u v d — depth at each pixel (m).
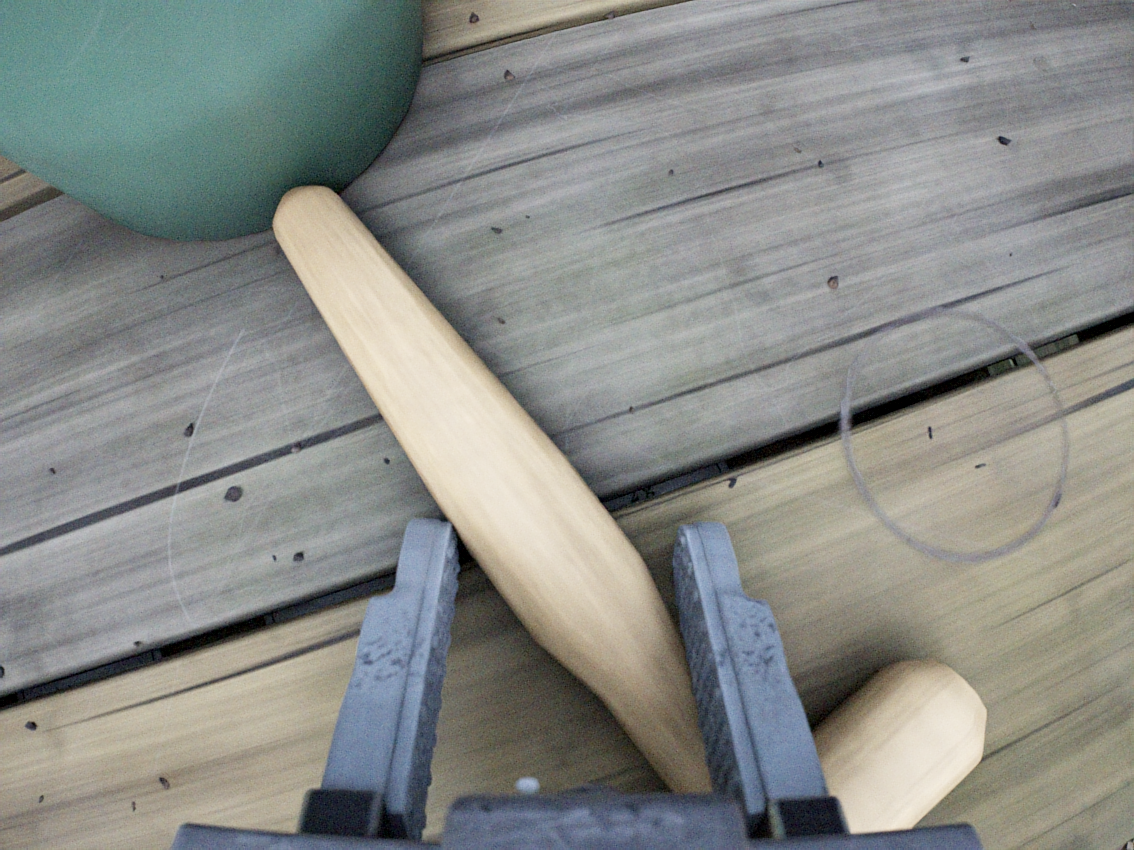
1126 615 0.180
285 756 0.169
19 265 0.191
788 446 0.305
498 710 0.172
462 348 0.165
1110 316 0.200
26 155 0.133
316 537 0.179
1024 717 0.174
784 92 0.208
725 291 0.195
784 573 0.180
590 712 0.173
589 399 0.188
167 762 0.167
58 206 0.195
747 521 0.183
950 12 0.217
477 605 0.177
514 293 0.193
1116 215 0.204
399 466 0.183
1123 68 0.216
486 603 0.177
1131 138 0.211
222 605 0.175
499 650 0.175
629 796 0.071
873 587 0.180
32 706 0.169
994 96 0.211
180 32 0.114
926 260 0.198
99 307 0.189
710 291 0.194
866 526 0.183
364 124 0.177
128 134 0.129
